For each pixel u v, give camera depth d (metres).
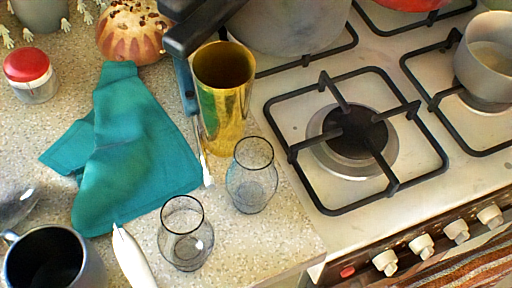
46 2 0.788
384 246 0.739
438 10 0.901
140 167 0.705
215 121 0.653
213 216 0.681
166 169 0.714
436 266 0.854
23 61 0.727
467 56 0.774
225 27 0.854
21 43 0.826
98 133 0.737
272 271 0.645
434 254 0.918
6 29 0.821
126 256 0.503
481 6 0.967
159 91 0.785
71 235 0.559
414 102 0.791
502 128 0.823
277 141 0.796
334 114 0.795
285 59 0.883
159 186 0.700
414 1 0.867
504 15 0.812
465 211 0.771
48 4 0.792
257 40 0.809
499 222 0.792
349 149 0.763
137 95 0.762
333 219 0.731
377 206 0.744
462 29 0.934
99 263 0.564
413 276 0.842
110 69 0.793
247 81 0.661
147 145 0.722
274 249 0.660
